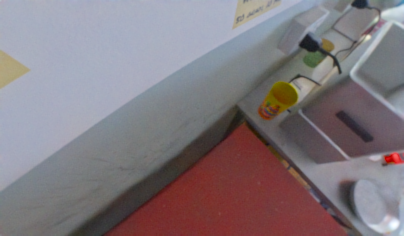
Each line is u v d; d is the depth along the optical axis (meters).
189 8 0.111
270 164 0.417
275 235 0.340
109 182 0.276
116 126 0.164
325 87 0.301
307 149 0.402
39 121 0.095
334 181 0.390
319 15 0.278
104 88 0.115
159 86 0.164
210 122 0.463
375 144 0.235
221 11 0.136
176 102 0.219
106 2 0.073
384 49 0.332
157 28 0.107
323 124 0.311
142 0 0.085
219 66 0.222
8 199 0.123
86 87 0.103
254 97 0.514
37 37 0.063
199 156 1.035
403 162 0.379
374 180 0.363
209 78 0.231
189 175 0.409
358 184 0.372
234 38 0.189
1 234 0.153
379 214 0.336
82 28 0.075
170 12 0.104
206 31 0.145
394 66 0.333
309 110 0.323
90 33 0.079
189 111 0.279
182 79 0.184
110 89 0.120
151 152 0.309
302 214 0.358
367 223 0.329
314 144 0.368
